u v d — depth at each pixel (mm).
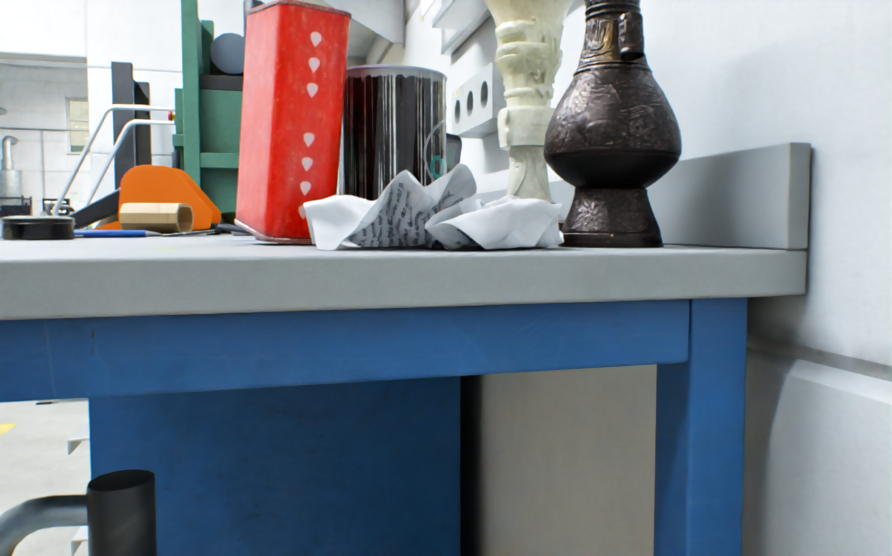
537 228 447
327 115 542
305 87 529
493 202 502
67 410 3690
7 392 356
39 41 5032
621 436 717
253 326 387
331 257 375
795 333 474
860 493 423
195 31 2755
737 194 500
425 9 1592
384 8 1837
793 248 455
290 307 370
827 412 447
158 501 1047
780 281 453
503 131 682
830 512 446
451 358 419
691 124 588
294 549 1106
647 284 427
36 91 14646
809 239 460
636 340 452
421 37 1648
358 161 600
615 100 482
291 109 527
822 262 450
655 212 608
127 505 456
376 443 1133
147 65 5234
